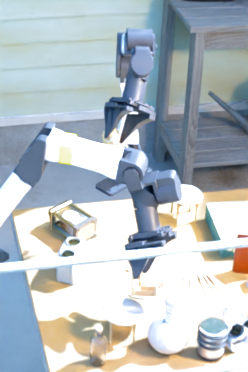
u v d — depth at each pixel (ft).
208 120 14.193
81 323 7.355
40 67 13.561
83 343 7.152
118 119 7.564
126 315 7.083
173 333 6.956
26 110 13.823
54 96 13.846
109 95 14.068
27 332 10.930
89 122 14.166
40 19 13.179
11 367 10.396
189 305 7.625
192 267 8.038
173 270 8.022
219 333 6.926
